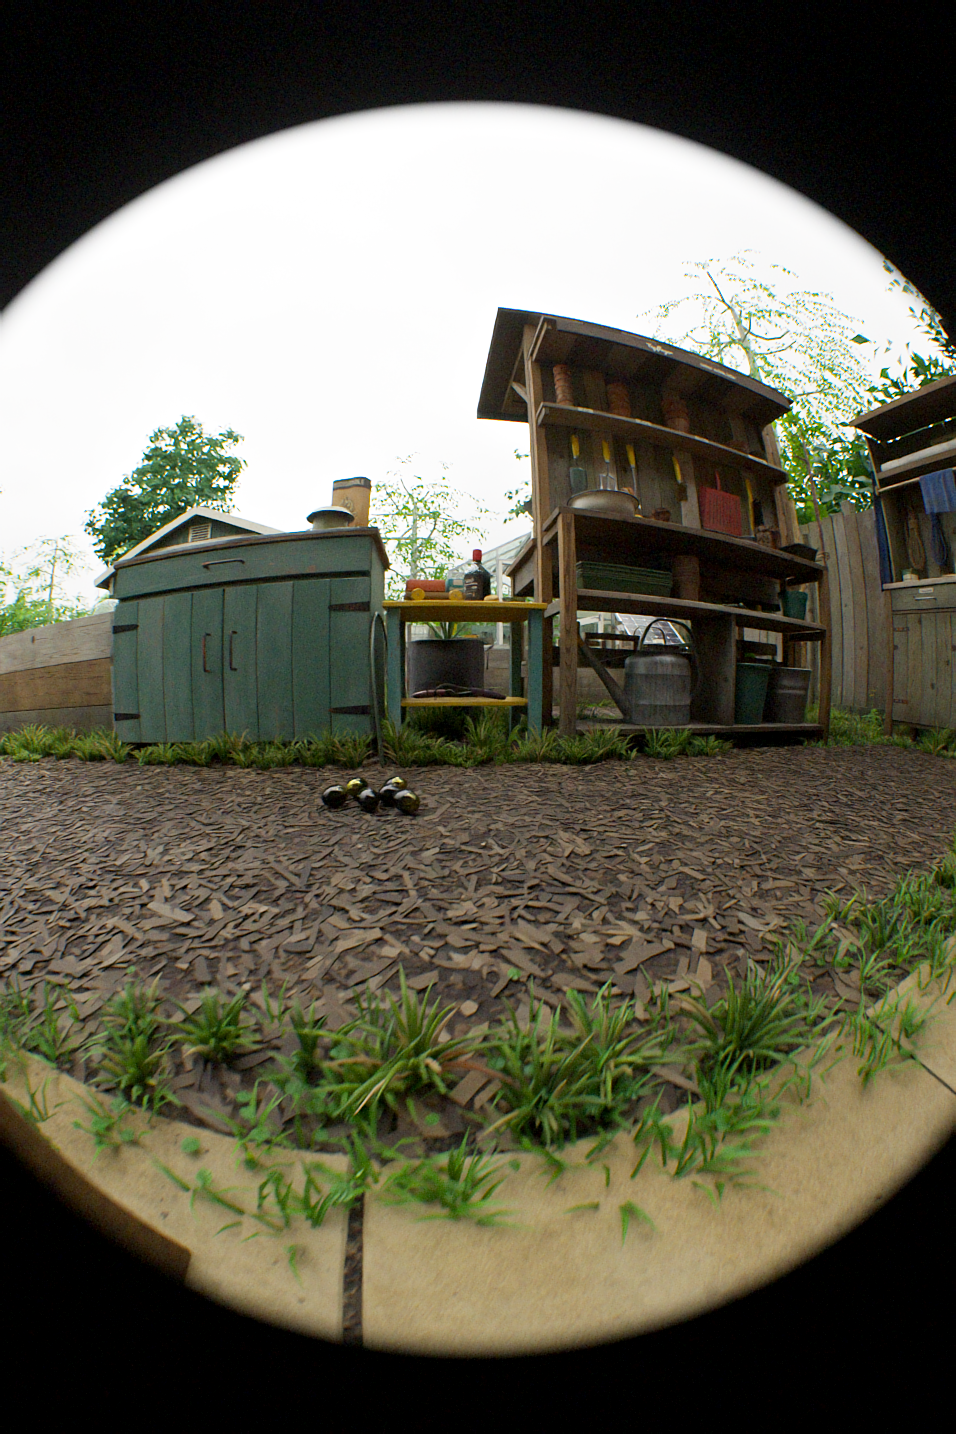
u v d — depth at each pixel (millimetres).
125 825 612
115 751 1120
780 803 758
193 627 1166
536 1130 172
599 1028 236
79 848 483
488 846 636
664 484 1556
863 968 229
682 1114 163
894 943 242
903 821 549
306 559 1183
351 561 1201
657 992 288
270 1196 105
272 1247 71
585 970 338
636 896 461
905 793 699
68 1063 135
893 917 264
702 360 1199
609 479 1531
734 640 1381
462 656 1812
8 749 1116
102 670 1289
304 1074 203
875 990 206
